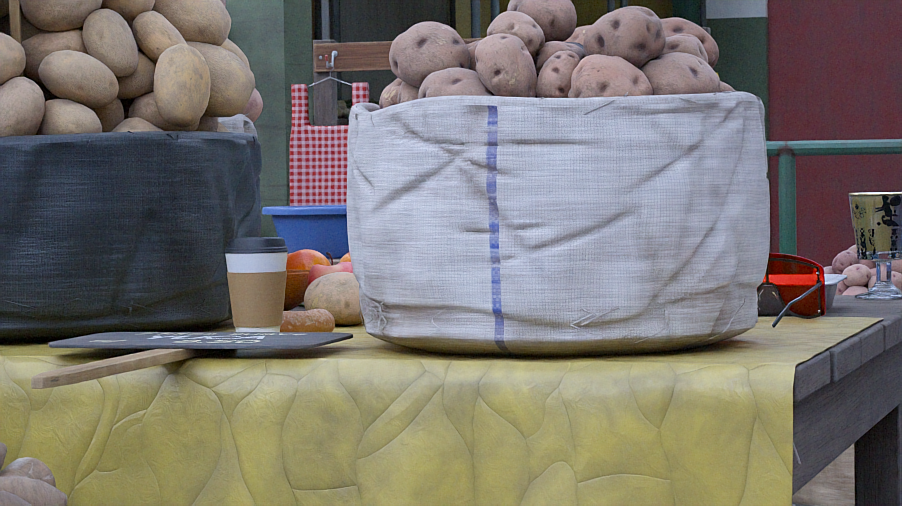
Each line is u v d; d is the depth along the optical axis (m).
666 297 2.138
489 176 2.110
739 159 2.191
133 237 2.445
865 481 3.060
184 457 2.188
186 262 2.498
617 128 2.102
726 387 2.034
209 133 2.530
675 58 2.178
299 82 6.011
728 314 2.195
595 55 2.157
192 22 2.596
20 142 2.393
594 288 2.109
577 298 2.110
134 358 2.084
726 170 2.165
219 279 2.556
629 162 2.104
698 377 2.046
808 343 2.269
